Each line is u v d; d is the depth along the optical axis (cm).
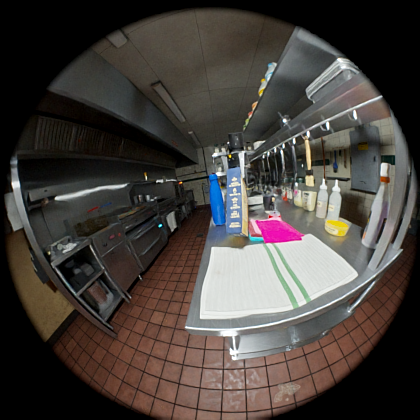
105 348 37.7
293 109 151.1
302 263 23.1
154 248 167.8
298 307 13.9
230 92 122.9
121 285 91.8
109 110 50.2
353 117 13.2
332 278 15.3
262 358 39.7
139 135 189.1
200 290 23.2
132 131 165.5
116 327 62.0
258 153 95.3
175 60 53.2
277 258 27.7
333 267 17.6
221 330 13.9
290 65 17.6
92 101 32.4
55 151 48.1
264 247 33.8
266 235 37.1
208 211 442.8
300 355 31.4
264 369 31.7
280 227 39.4
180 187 329.0
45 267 23.1
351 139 60.0
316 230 35.6
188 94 118.8
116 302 78.5
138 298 103.1
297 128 35.1
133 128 159.4
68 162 74.1
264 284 21.0
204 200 494.9
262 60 54.2
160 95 100.9
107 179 148.8
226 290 21.7
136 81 65.6
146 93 92.6
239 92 122.4
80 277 60.4
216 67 71.0
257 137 125.3
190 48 41.0
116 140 137.7
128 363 33.2
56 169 58.9
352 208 88.6
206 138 336.9
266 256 29.7
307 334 23.3
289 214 56.9
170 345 56.0
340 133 76.4
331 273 16.5
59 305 40.2
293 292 16.7
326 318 24.9
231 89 115.3
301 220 46.9
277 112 61.5
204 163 455.1
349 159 77.3
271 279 21.8
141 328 67.7
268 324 13.0
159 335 63.8
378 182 43.1
